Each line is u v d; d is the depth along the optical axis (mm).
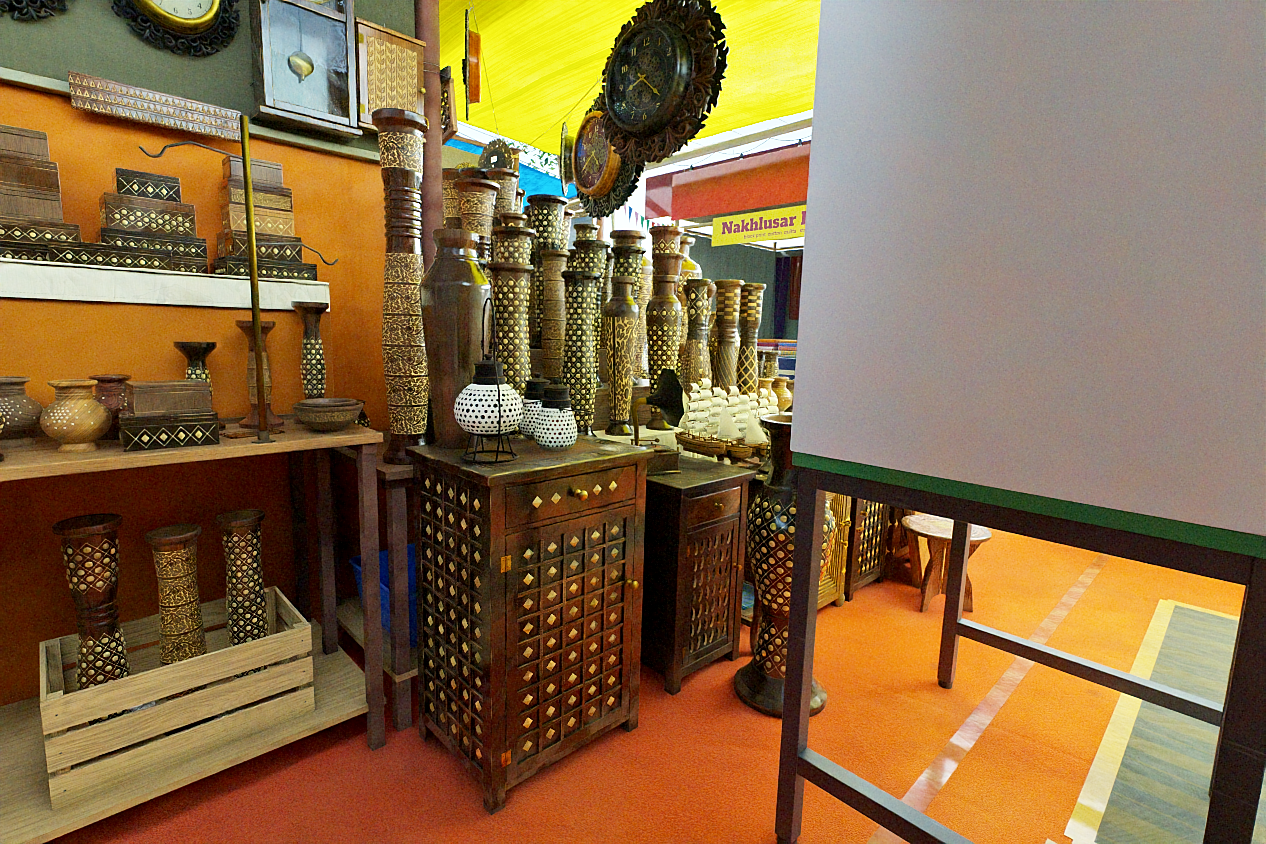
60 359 1258
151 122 1504
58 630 1545
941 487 959
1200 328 725
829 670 1931
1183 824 1352
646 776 1447
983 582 2678
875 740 1601
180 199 1492
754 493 1960
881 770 1491
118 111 1460
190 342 1319
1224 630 2289
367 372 1995
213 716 1418
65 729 1162
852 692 1815
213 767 1283
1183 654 2100
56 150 1437
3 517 1451
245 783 1394
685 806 1359
